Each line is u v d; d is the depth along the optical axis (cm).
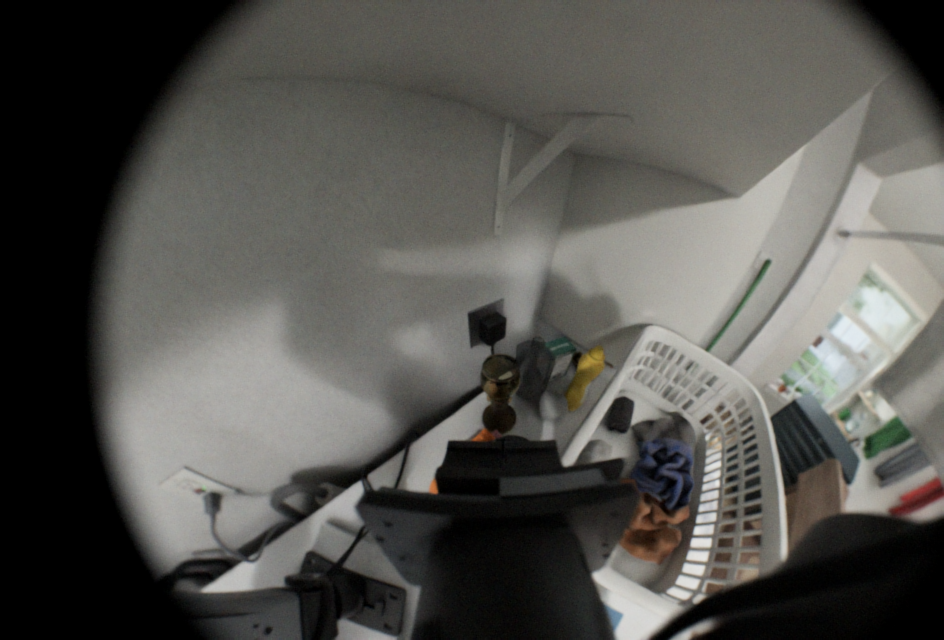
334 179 12.6
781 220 46.7
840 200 24.5
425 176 21.0
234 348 9.2
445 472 6.0
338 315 20.8
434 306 35.0
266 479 13.9
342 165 12.4
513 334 64.5
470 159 24.2
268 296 11.8
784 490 58.7
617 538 6.2
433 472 30.8
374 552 16.2
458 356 48.1
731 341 80.7
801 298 48.2
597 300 55.9
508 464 7.4
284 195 9.2
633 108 13.4
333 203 14.0
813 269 41.3
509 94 15.0
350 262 19.3
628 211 40.0
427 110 15.1
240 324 9.5
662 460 35.0
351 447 30.3
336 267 18.0
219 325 7.2
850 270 63.6
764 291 62.5
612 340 58.3
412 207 22.3
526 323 67.6
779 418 88.3
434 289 33.2
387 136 14.1
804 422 69.6
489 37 6.0
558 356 48.1
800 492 44.6
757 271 61.7
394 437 40.9
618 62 7.4
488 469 6.5
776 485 16.2
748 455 25.5
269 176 7.0
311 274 15.6
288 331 15.2
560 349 49.1
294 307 15.1
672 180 31.1
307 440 21.0
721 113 8.4
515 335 65.9
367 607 9.3
